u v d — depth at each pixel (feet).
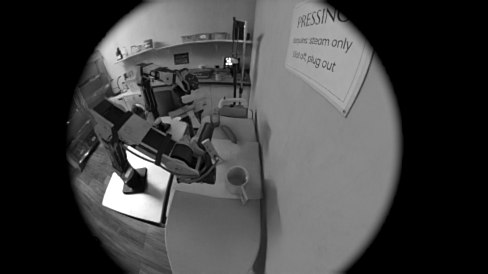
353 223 0.249
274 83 1.487
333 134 0.468
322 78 0.504
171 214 1.245
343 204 0.338
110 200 1.177
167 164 0.815
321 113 0.566
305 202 0.639
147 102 1.757
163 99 6.139
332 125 0.476
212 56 5.273
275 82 1.441
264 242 1.225
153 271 1.894
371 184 0.222
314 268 0.328
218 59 5.398
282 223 0.893
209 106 5.479
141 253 2.231
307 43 0.570
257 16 2.805
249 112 4.773
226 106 2.797
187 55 5.158
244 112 2.758
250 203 1.439
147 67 1.264
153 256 2.299
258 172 1.761
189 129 3.096
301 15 0.513
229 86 4.714
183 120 1.516
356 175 0.304
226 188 1.576
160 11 2.966
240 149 2.094
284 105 1.148
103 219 2.522
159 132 0.840
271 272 0.760
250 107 4.497
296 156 0.857
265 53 1.981
